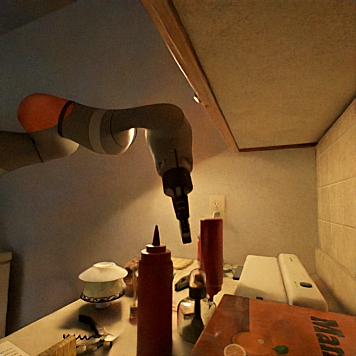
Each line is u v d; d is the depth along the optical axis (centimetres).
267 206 87.5
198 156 100.3
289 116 57.9
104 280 47.8
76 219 124.6
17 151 67.3
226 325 27.2
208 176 97.7
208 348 22.8
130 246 109.7
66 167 131.1
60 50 142.1
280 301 40.7
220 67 37.5
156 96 111.5
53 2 141.2
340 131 55.2
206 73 39.3
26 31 157.7
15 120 153.7
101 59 127.9
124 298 56.2
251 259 71.6
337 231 59.1
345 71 38.3
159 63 112.6
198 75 37.9
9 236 145.5
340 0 25.1
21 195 144.4
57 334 40.4
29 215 139.8
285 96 47.3
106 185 118.7
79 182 126.2
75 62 135.9
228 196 93.6
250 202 90.1
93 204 120.9
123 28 123.6
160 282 32.2
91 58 131.0
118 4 126.6
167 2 24.3
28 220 139.8
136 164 112.5
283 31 29.6
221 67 37.5
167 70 110.4
